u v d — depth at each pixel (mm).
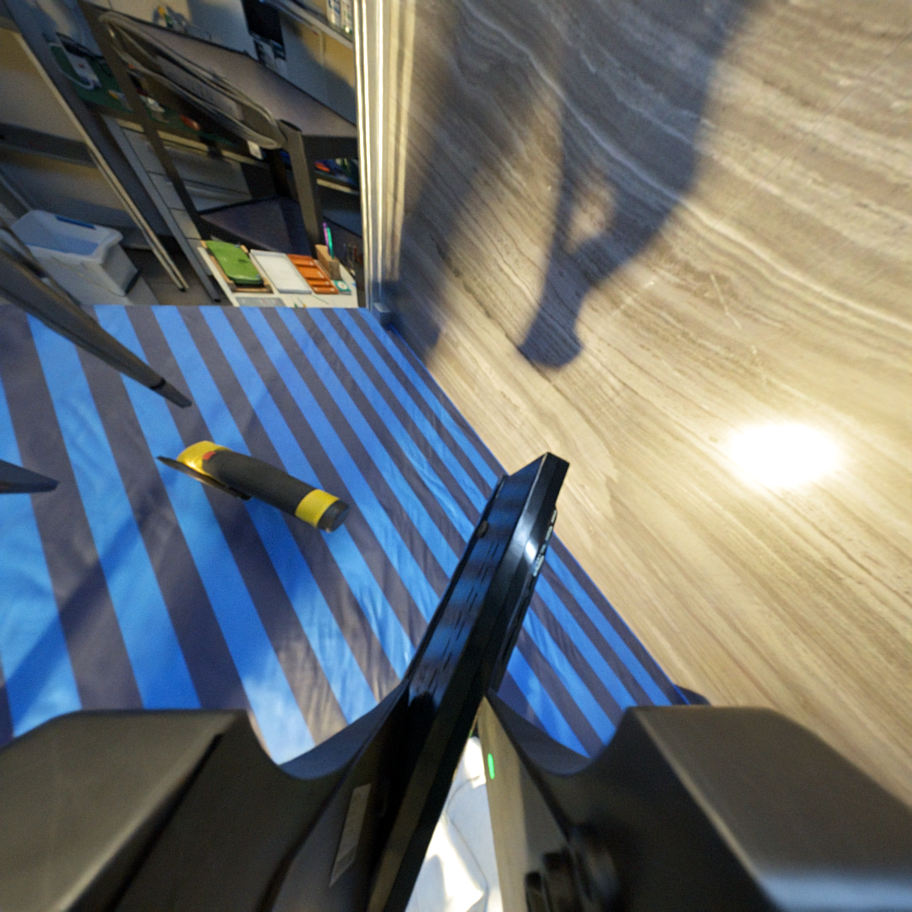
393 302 562
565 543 471
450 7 240
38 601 211
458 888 213
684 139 172
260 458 338
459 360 472
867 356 156
